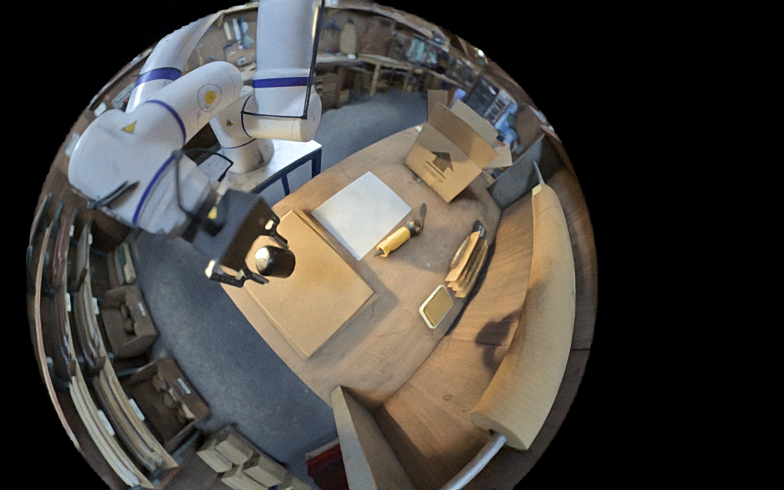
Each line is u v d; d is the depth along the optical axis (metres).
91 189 0.052
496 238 0.501
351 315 0.473
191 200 0.140
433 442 0.198
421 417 0.287
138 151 0.074
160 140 0.091
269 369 1.275
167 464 0.436
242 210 0.130
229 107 0.271
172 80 0.077
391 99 1.867
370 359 0.467
